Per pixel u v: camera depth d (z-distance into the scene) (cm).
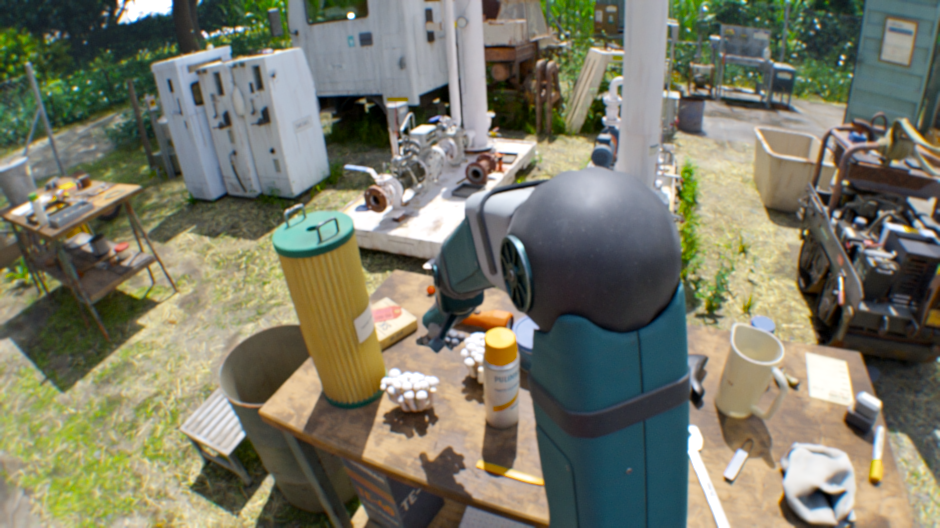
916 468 133.4
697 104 527.3
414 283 128.8
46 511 136.8
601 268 20.2
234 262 318.9
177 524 142.3
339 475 147.6
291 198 411.3
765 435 75.2
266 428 125.4
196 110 385.5
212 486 158.9
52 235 196.4
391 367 100.1
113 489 151.7
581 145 504.9
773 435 74.8
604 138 339.6
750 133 542.1
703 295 235.7
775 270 268.4
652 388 22.5
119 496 149.7
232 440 152.1
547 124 543.5
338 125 597.8
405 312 112.5
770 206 345.2
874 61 508.0
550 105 532.5
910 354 171.5
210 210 412.7
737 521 61.6
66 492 147.1
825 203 250.3
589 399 21.6
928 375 173.1
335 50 501.3
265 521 147.1
